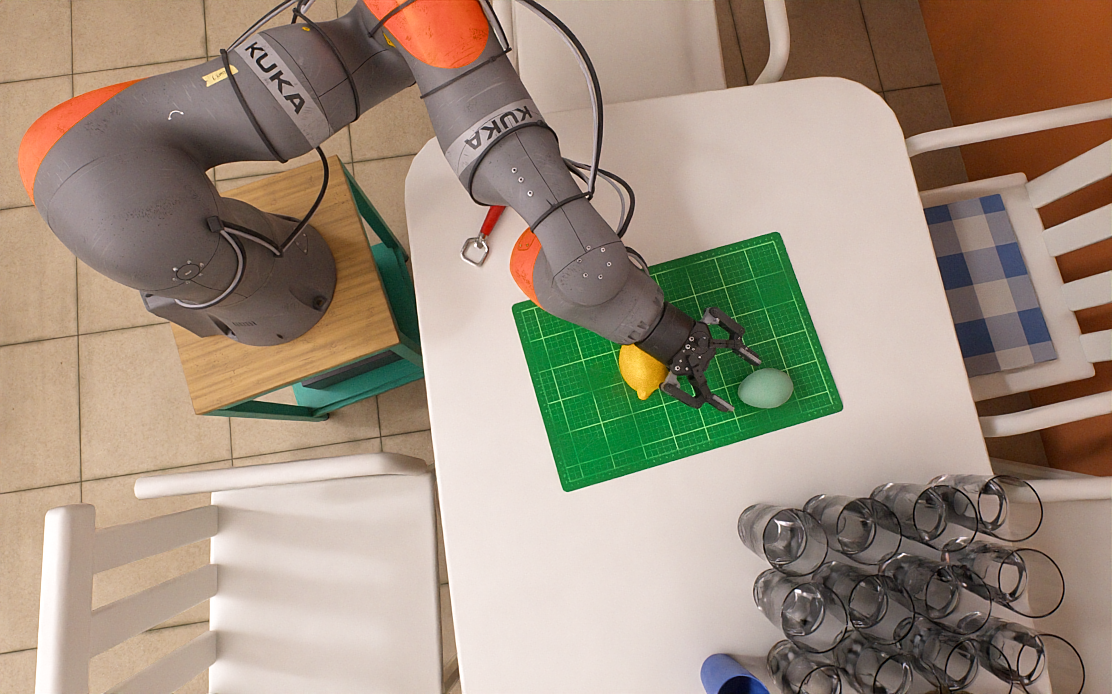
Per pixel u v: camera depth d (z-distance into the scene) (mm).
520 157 715
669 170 978
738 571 876
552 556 877
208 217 690
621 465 896
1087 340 1213
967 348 1188
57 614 766
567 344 926
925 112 1783
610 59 1329
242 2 1824
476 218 962
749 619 865
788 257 952
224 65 667
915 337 936
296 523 1160
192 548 1560
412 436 1612
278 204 1085
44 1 1818
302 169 1096
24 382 1627
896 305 944
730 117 995
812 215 968
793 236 961
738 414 910
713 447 902
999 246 1223
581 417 908
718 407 827
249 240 795
